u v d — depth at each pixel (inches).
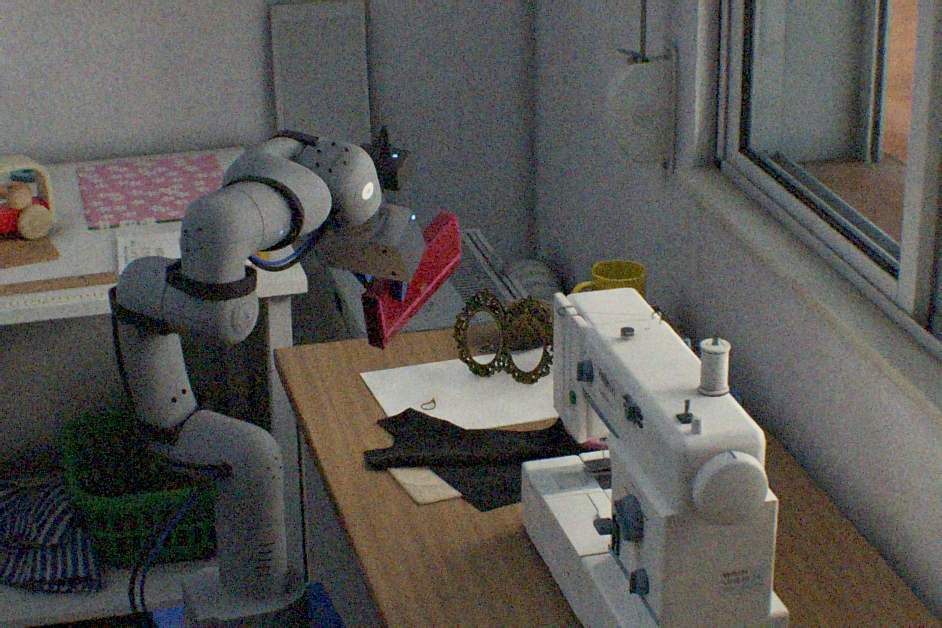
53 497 128.89
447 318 116.14
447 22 135.06
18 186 117.24
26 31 128.03
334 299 122.97
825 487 95.23
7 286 110.66
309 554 112.32
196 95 132.61
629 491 76.86
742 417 73.88
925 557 85.00
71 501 124.28
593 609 79.32
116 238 118.06
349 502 92.05
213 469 86.41
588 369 81.25
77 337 137.07
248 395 139.20
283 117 133.08
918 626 81.16
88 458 134.52
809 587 84.30
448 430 97.85
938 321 86.78
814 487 92.73
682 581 74.38
